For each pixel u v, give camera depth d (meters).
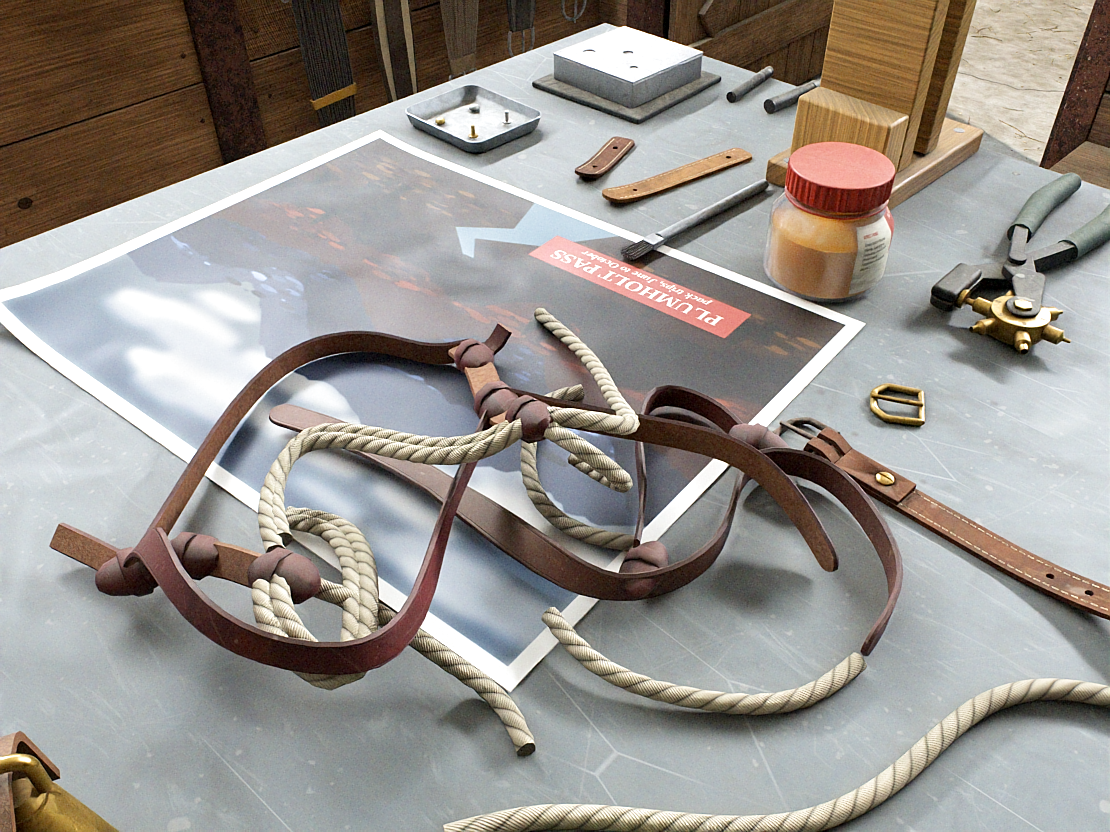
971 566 0.492
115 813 0.396
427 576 0.424
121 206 0.773
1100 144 1.919
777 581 0.485
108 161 1.891
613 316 0.655
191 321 0.653
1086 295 0.673
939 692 0.437
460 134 0.863
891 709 0.431
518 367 0.613
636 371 0.610
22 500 0.530
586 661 0.436
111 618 0.470
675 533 0.509
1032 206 0.728
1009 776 0.407
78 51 1.761
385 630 0.390
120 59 1.821
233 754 0.416
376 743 0.419
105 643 0.459
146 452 0.558
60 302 0.662
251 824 0.393
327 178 0.799
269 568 0.420
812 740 0.419
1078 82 1.892
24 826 0.305
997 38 3.634
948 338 0.636
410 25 2.166
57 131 1.799
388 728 0.425
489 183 0.796
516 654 0.452
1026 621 0.466
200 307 0.665
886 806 0.397
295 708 0.432
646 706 0.432
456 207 0.767
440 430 0.569
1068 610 0.471
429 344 0.607
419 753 0.416
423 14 2.259
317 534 0.493
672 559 0.496
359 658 0.384
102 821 0.340
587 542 0.498
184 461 0.552
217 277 0.693
